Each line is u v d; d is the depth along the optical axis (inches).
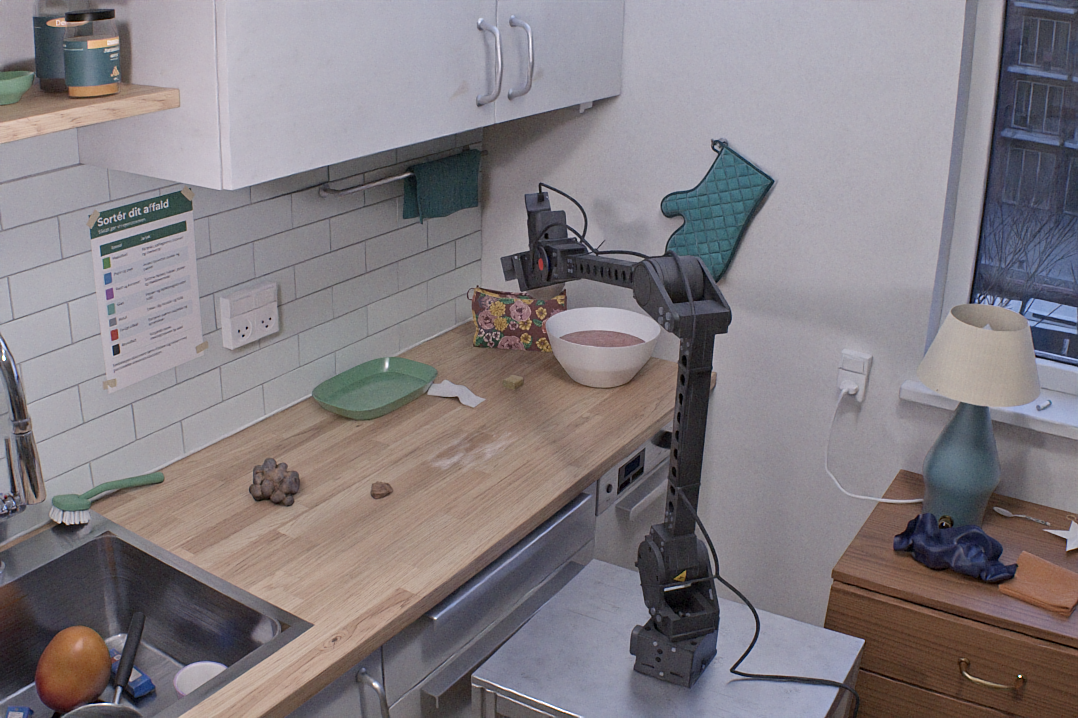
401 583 60.38
